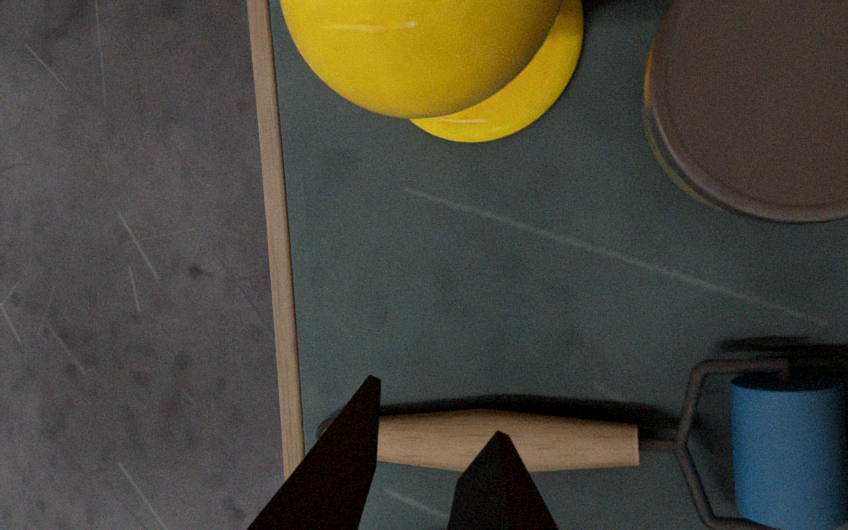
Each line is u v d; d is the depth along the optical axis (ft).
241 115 4.193
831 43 0.562
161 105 4.490
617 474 0.851
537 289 0.891
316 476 0.222
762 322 0.757
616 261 0.838
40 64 5.016
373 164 0.999
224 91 4.242
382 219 0.998
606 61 0.827
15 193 5.231
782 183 0.590
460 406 0.955
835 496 0.660
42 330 5.179
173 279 4.534
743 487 0.718
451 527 0.277
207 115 4.317
